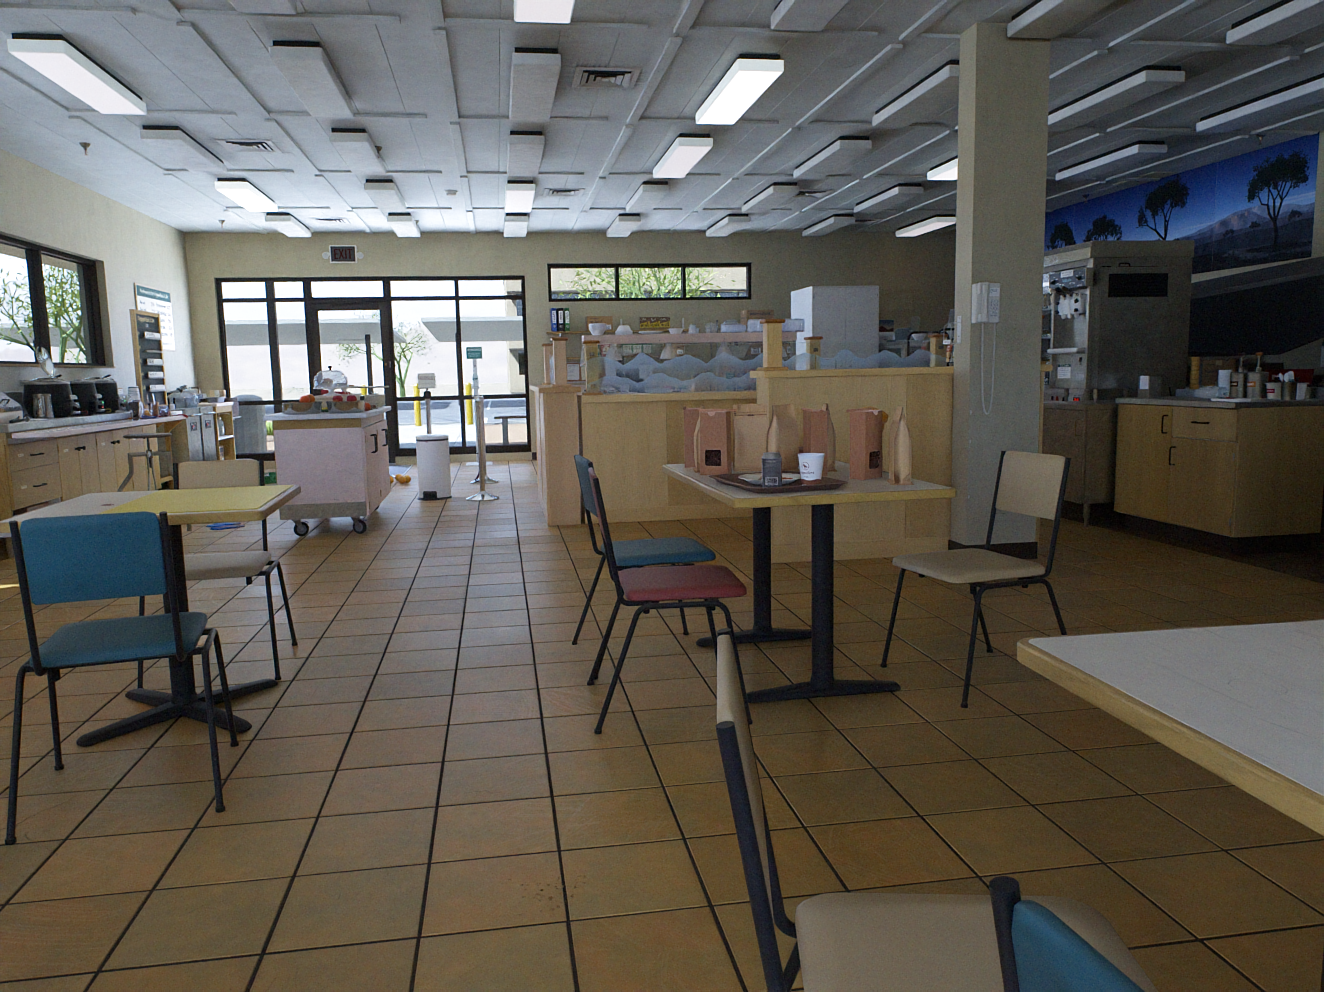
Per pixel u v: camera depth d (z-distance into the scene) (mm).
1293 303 7732
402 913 2096
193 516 2962
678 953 1930
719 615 4578
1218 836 2354
